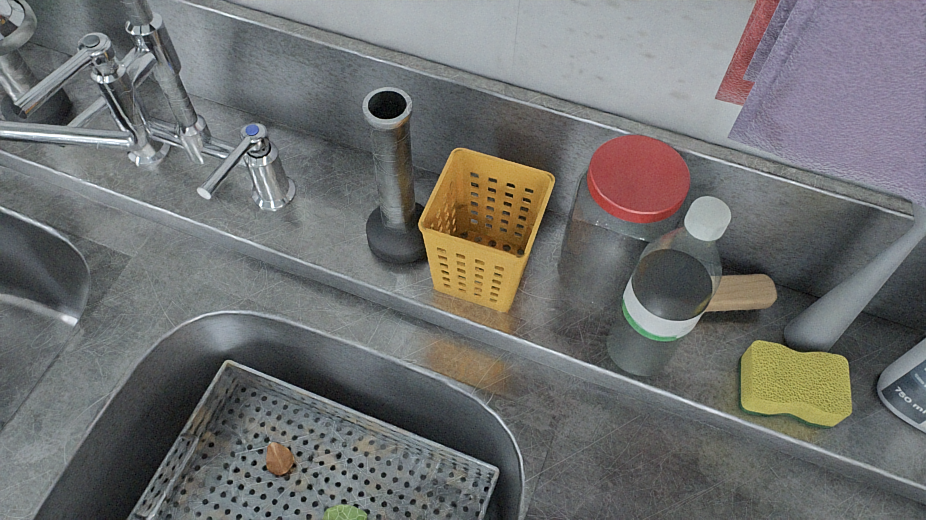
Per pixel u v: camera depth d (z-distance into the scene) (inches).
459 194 31.19
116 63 26.00
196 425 35.01
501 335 30.62
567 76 28.04
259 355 36.41
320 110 34.47
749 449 29.39
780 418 28.67
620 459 29.14
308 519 37.26
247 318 32.89
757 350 28.49
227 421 37.26
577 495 28.38
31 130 28.26
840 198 26.52
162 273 33.55
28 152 35.53
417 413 35.74
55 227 34.86
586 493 28.42
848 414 27.14
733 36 23.85
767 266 31.20
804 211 27.73
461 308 31.15
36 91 23.49
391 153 26.82
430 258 29.05
